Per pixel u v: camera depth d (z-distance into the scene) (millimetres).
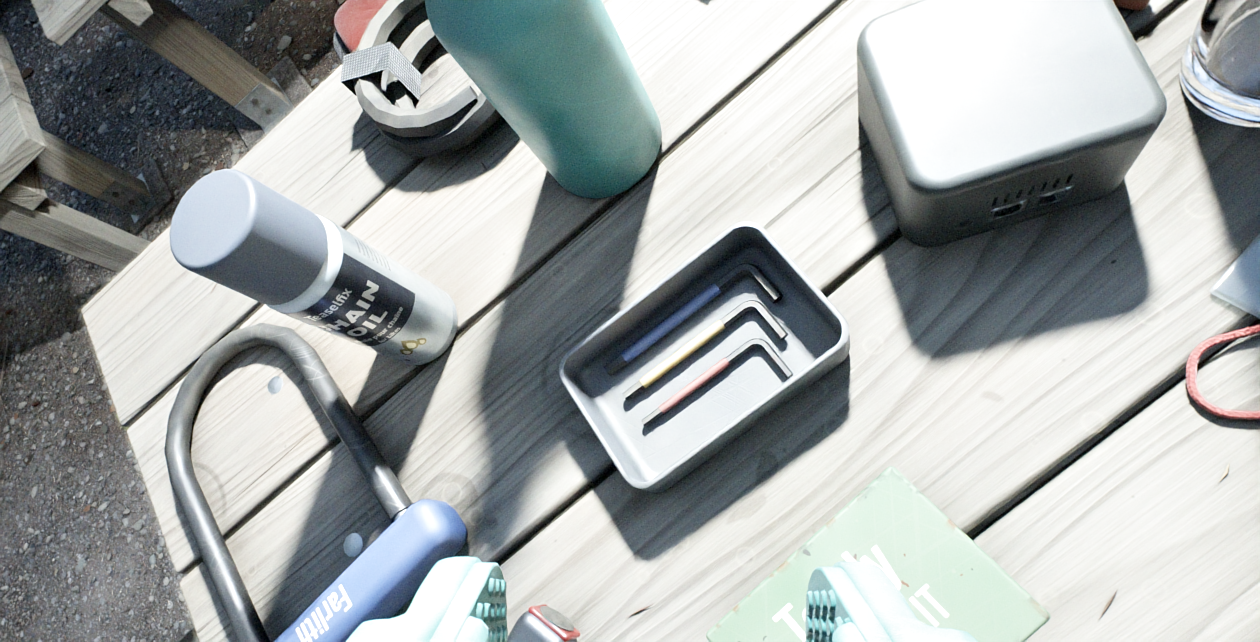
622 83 353
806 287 341
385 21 486
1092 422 307
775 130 397
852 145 379
